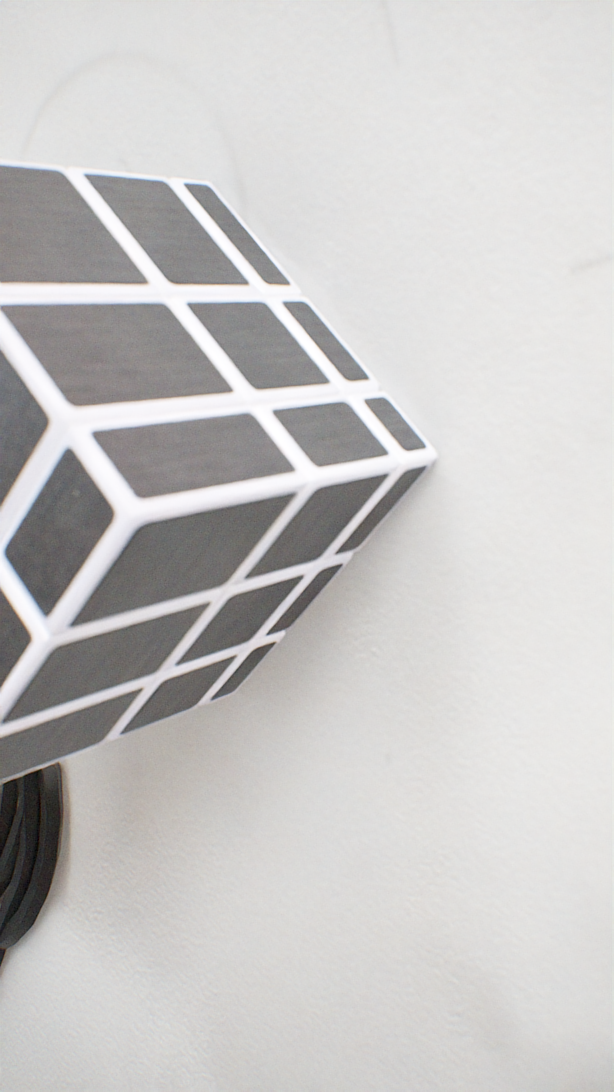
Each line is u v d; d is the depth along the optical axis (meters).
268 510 0.142
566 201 0.149
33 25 0.202
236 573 0.152
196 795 0.206
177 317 0.151
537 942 0.168
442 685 0.171
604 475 0.151
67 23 0.197
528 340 0.155
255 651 0.184
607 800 0.158
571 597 0.157
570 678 0.159
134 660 0.154
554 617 0.159
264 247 0.178
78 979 0.235
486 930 0.173
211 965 0.210
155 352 0.143
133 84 0.190
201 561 0.141
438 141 0.158
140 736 0.213
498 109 0.153
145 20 0.186
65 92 0.200
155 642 0.153
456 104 0.156
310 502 0.148
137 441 0.129
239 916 0.204
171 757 0.209
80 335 0.136
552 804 0.163
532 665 0.162
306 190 0.173
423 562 0.170
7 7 0.205
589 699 0.157
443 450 0.165
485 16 0.152
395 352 0.168
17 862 0.235
